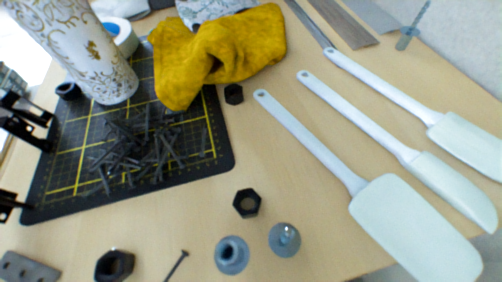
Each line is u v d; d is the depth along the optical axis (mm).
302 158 220
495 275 314
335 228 181
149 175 217
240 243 145
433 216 167
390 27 325
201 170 216
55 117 270
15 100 232
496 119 230
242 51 247
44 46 205
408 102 235
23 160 240
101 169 218
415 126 232
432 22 309
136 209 201
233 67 247
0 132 1213
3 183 225
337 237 177
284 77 287
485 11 250
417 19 268
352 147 223
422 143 220
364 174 206
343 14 356
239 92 257
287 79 285
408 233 165
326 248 173
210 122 249
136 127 252
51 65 336
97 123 260
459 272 149
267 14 340
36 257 184
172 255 178
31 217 200
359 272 163
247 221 189
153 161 221
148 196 207
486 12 249
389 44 312
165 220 194
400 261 152
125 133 229
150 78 300
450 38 292
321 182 204
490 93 265
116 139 223
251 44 298
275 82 283
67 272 176
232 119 253
